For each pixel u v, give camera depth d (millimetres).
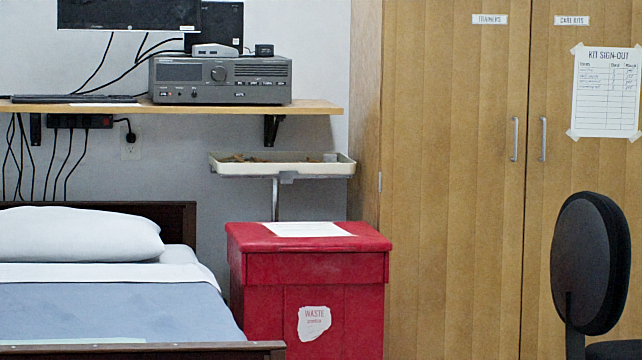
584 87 5146
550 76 5125
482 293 5174
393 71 5046
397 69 5047
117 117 5499
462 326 5177
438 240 5131
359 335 4823
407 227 5111
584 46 5130
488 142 5119
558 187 5172
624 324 5260
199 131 5548
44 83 5449
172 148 5540
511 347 5210
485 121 5109
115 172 5520
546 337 5224
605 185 5195
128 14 5137
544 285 5203
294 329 4790
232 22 5323
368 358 4835
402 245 5115
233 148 5572
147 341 3904
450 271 5149
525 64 5108
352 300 4807
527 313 5205
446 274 5149
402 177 5090
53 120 5406
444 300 5158
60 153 5484
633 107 5178
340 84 5603
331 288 4793
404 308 5140
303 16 5556
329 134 5618
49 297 4403
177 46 5502
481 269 5164
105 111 5123
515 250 5174
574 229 4437
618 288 4241
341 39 5586
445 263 5144
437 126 5088
